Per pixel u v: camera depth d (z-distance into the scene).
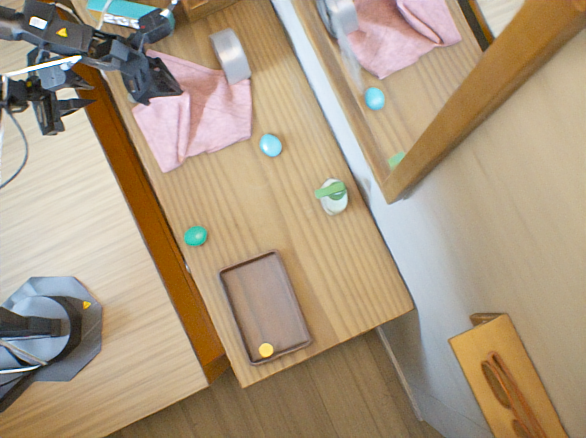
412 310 1.464
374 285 1.394
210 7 1.434
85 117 1.532
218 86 1.425
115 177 1.523
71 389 1.458
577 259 0.584
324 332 1.382
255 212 1.413
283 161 1.426
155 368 1.463
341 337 1.381
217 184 1.421
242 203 1.415
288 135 1.433
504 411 0.811
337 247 1.403
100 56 1.228
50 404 1.455
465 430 1.478
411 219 1.108
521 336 0.822
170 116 1.410
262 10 1.467
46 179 1.515
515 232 0.694
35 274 1.489
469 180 0.759
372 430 2.153
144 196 2.095
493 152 0.659
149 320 1.476
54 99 1.285
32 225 1.502
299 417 2.159
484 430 1.281
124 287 1.485
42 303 1.400
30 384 1.451
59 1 2.332
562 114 0.502
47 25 1.178
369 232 1.407
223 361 1.879
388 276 1.396
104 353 1.467
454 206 0.854
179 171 1.424
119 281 1.486
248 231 1.408
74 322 1.418
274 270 1.392
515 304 0.792
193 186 1.420
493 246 0.778
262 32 1.461
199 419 2.159
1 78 1.211
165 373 1.462
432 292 1.194
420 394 1.927
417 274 1.251
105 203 1.508
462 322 1.078
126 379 1.461
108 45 1.219
